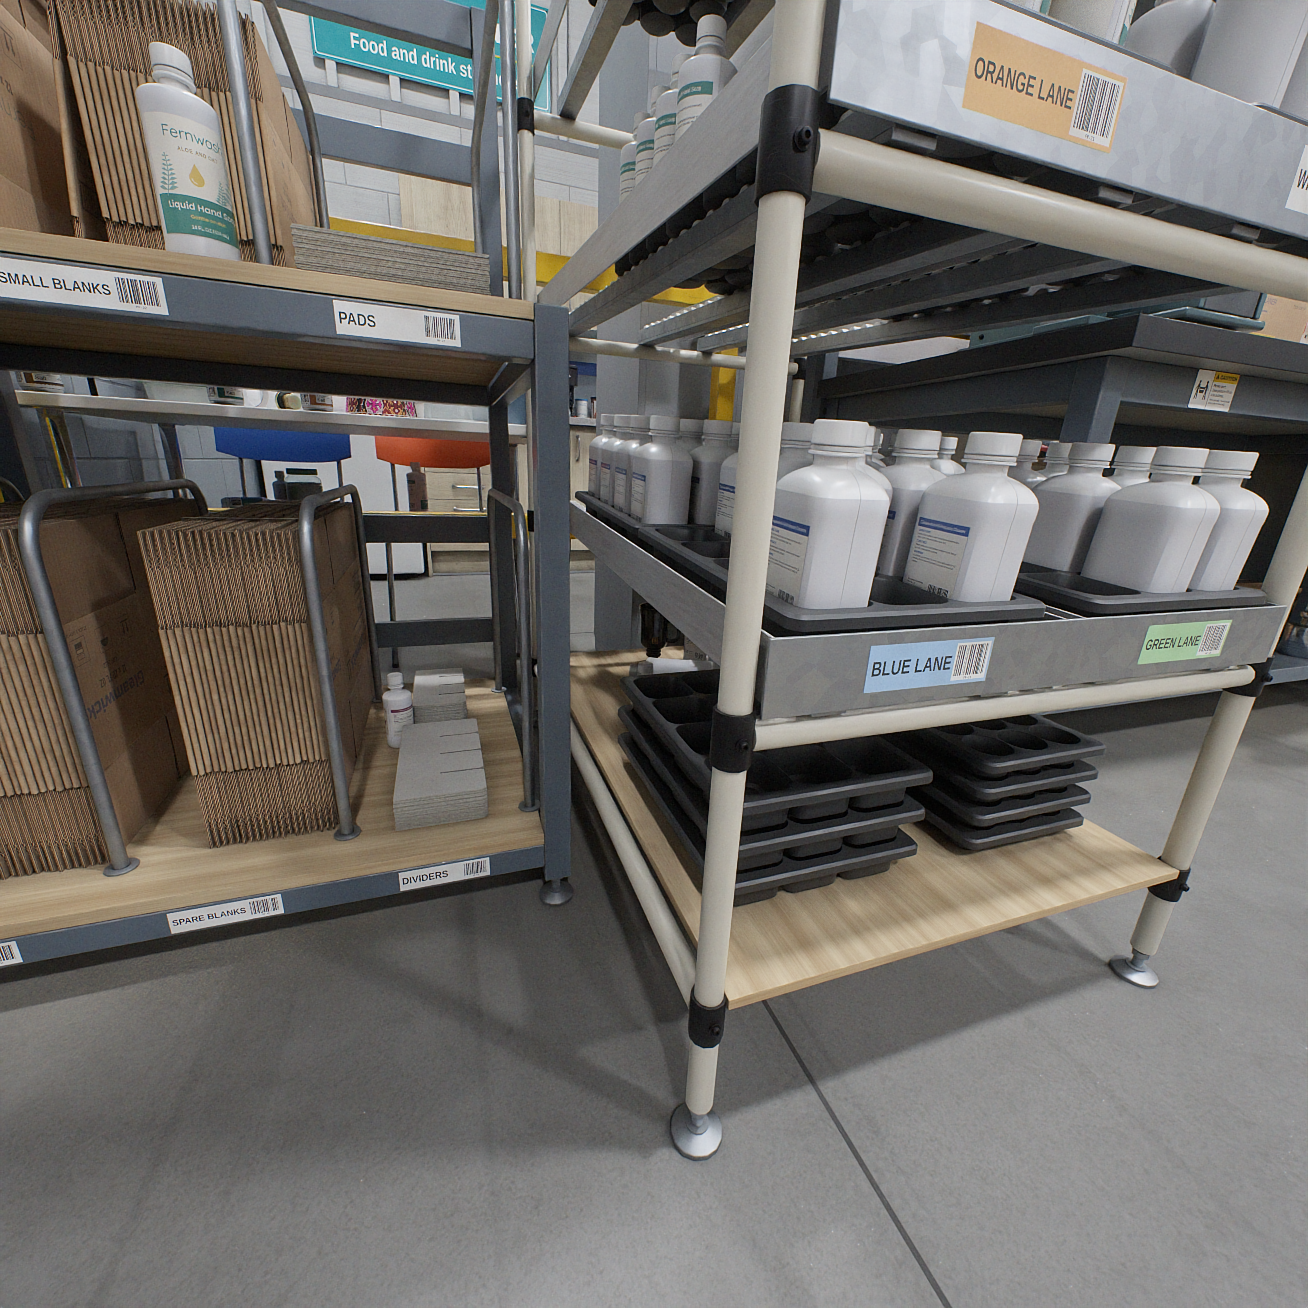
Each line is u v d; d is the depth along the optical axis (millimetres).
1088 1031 730
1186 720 1732
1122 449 691
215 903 727
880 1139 601
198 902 719
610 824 818
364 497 3025
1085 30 395
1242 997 790
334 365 1046
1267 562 2035
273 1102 611
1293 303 1209
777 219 342
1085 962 835
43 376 1170
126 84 676
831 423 435
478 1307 470
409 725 1069
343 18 1003
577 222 3269
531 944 823
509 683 1448
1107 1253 521
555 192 3470
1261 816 1235
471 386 1222
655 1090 638
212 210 580
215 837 791
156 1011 704
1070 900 684
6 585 639
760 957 584
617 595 1827
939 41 336
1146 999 780
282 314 574
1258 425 1712
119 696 798
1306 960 858
